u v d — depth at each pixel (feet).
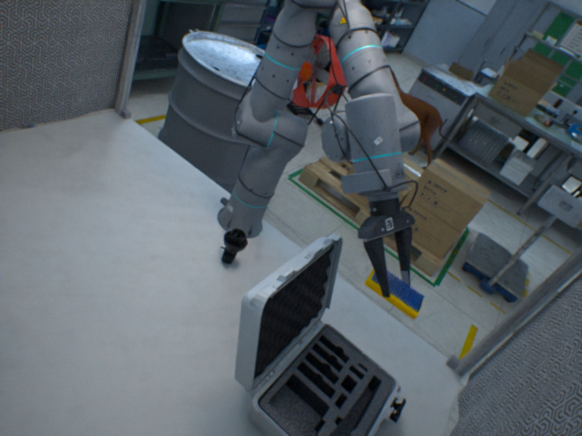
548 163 16.362
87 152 4.842
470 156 15.594
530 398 3.052
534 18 22.569
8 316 3.137
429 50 27.008
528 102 14.000
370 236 2.739
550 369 3.041
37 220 3.877
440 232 9.696
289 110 14.169
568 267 3.593
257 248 4.722
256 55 8.334
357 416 3.556
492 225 13.479
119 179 4.707
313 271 3.491
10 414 2.690
